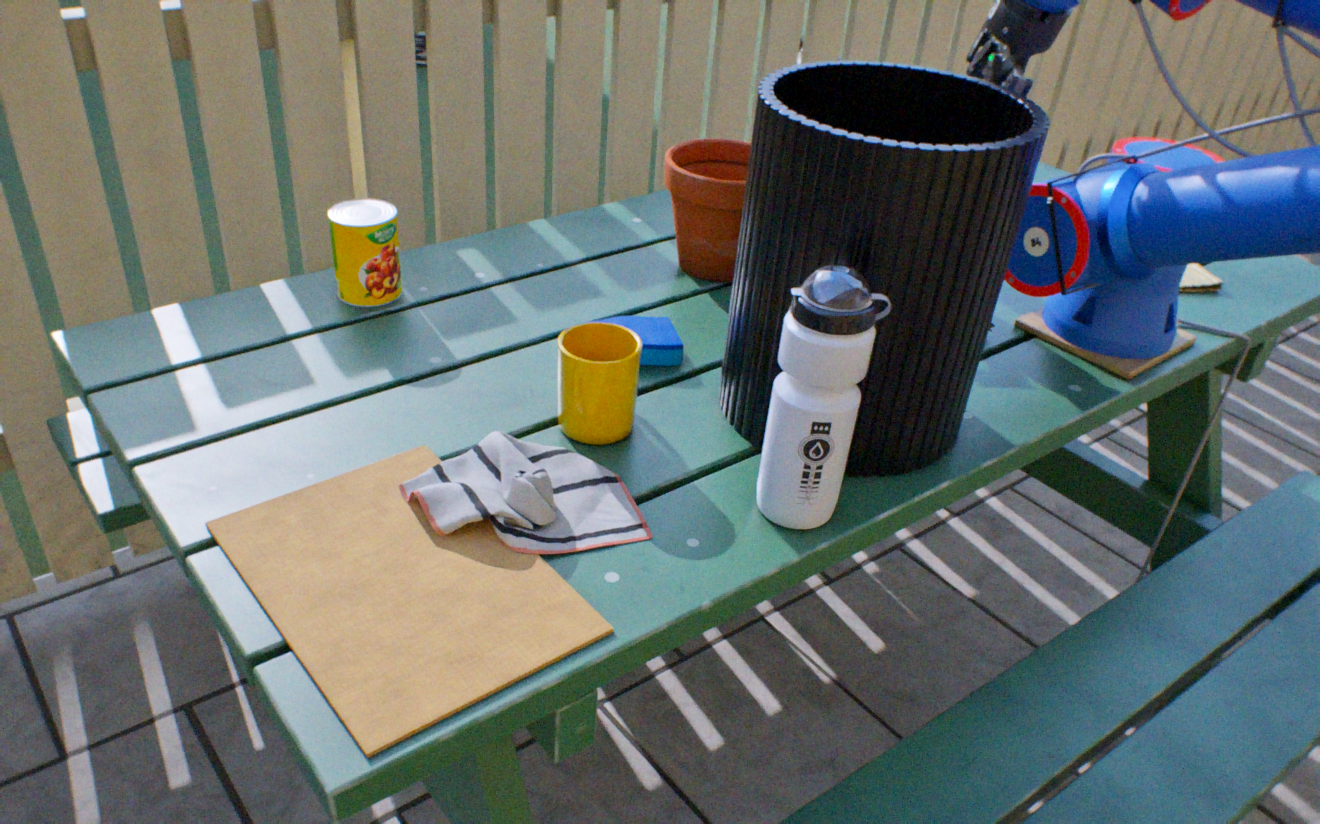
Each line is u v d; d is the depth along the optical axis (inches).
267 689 29.79
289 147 64.75
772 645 71.71
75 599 71.61
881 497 38.72
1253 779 43.47
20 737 62.13
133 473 37.49
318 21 61.51
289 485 37.33
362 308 48.17
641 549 35.59
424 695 29.70
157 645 68.63
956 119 39.82
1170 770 43.61
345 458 38.81
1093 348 47.81
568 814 59.99
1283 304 54.03
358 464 38.56
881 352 36.47
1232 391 103.28
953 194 33.20
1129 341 47.15
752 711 66.88
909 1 90.73
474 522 35.99
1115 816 41.60
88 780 60.05
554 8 71.34
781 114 34.37
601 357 41.30
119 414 40.27
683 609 33.34
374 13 63.26
